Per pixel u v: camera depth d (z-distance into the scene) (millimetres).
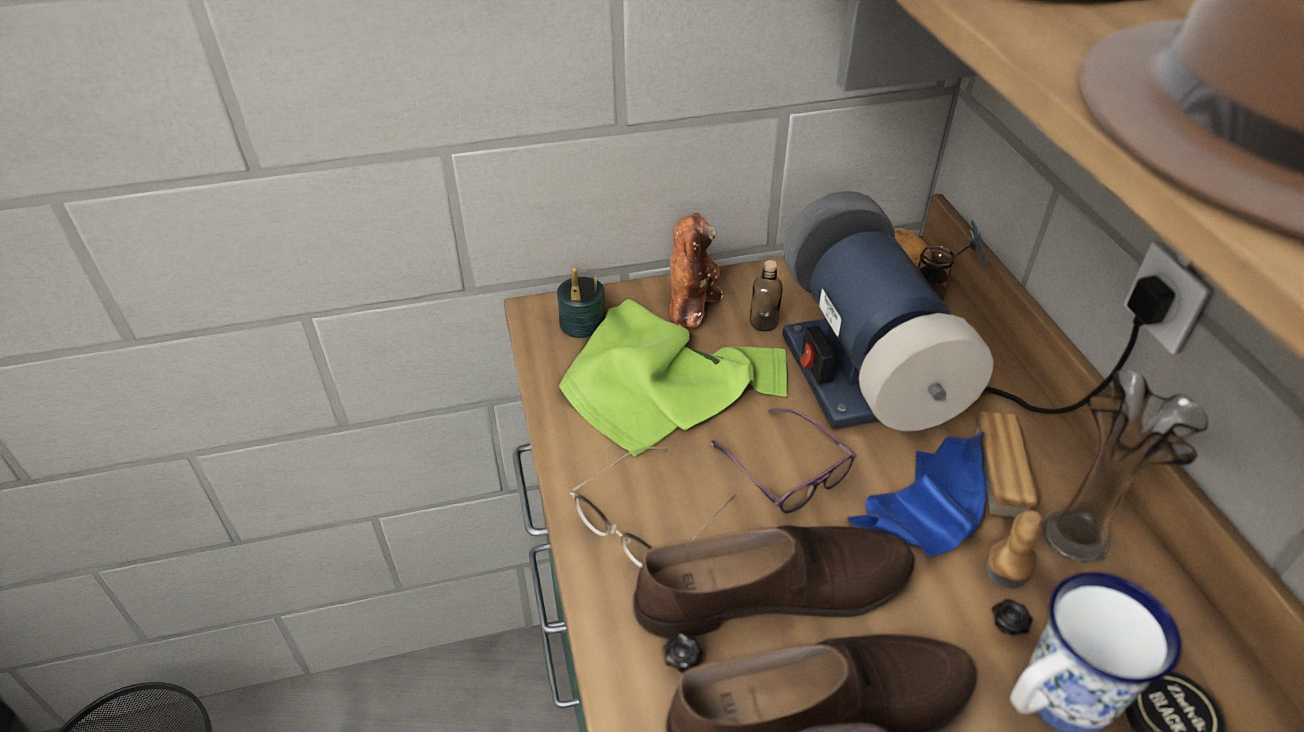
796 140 1235
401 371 1341
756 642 879
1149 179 518
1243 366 849
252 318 1216
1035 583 928
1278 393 817
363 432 1405
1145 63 604
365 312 1255
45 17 917
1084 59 629
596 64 1093
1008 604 878
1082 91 594
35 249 1079
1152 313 905
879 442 1070
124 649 1620
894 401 981
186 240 1117
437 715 1754
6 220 1047
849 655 788
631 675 854
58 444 1279
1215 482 904
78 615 1531
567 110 1124
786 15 1109
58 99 972
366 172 1114
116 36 944
